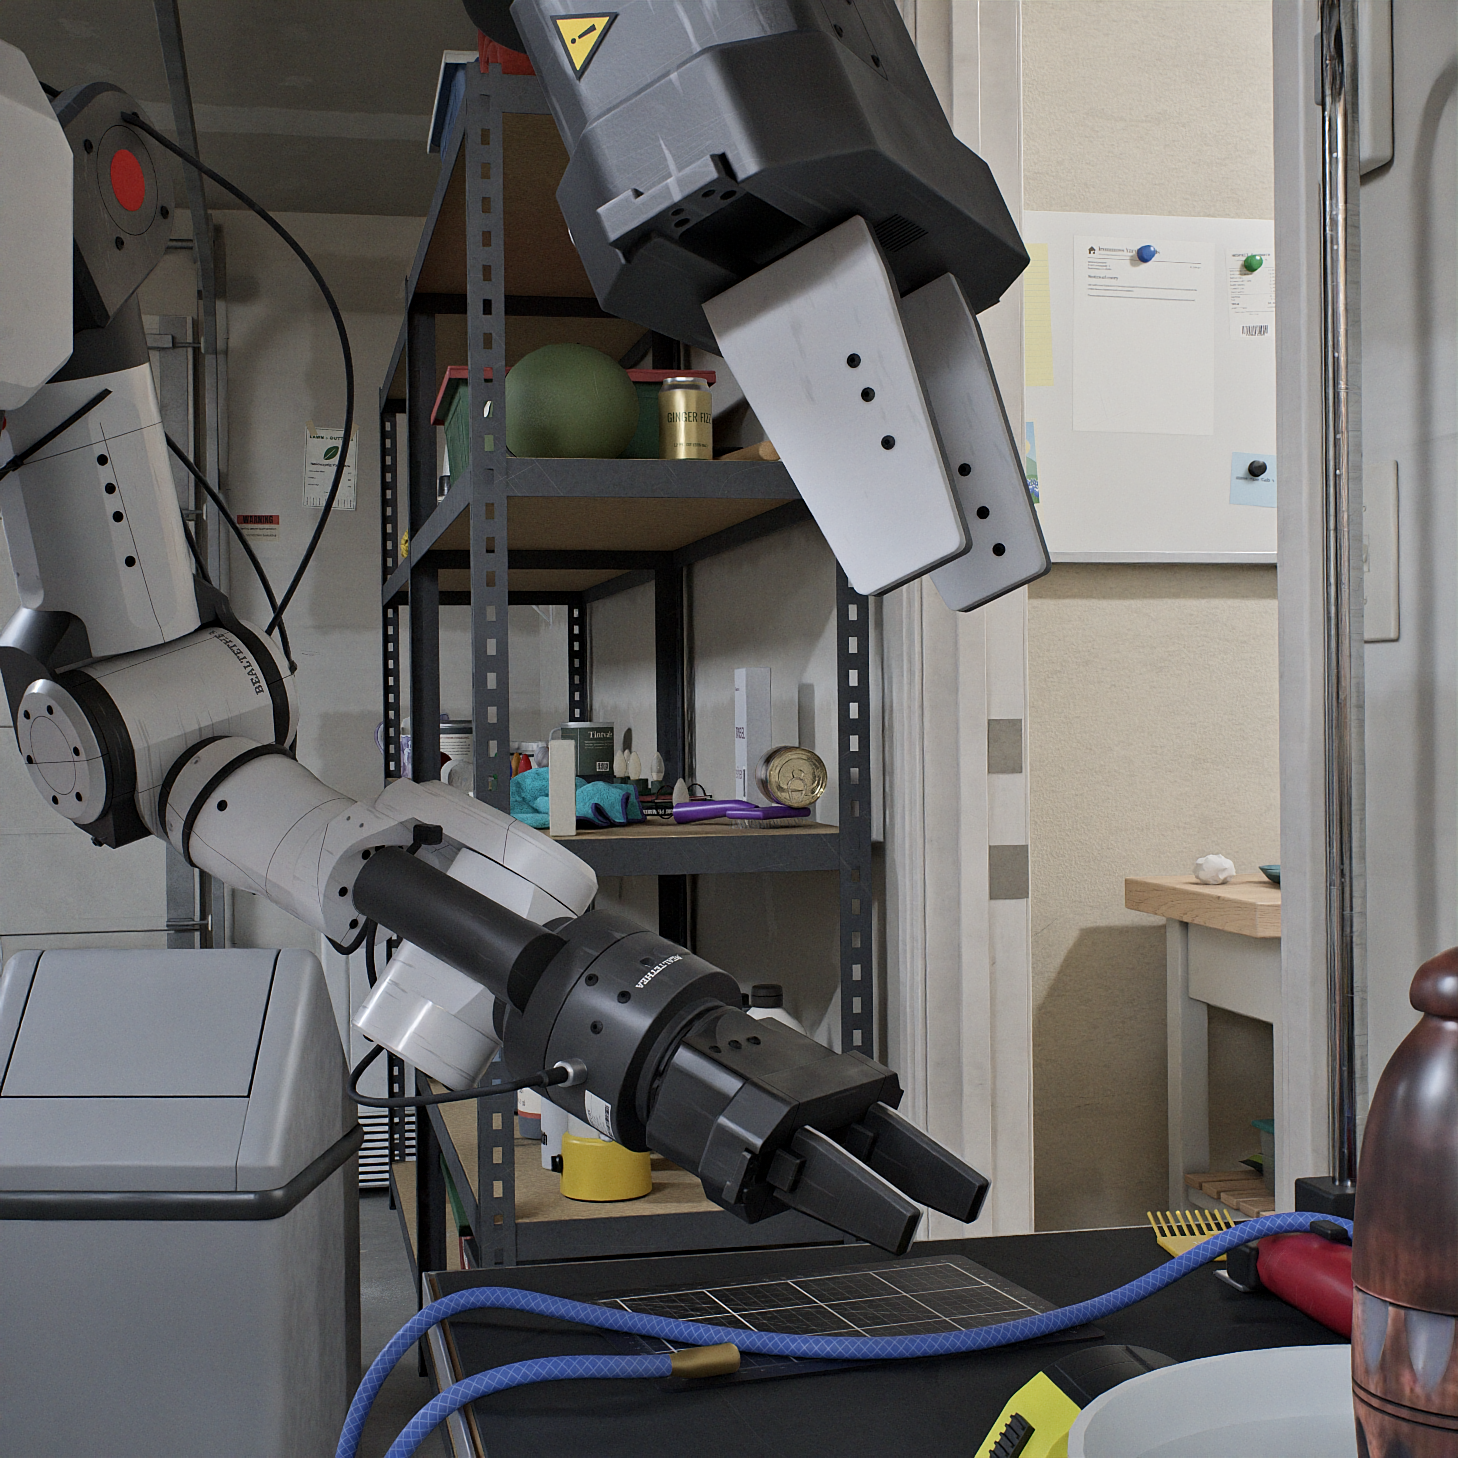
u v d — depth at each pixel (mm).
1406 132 1336
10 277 891
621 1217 2425
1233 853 3118
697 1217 2443
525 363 2521
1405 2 1335
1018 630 2371
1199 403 3091
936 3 2349
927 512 358
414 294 3573
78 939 5517
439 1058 957
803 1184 861
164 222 1094
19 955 2322
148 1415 2144
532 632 5809
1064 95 3060
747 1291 1177
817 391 366
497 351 2389
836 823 2729
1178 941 2978
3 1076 2222
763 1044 918
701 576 3578
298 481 5680
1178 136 3096
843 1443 938
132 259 1065
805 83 343
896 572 360
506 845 976
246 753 1083
